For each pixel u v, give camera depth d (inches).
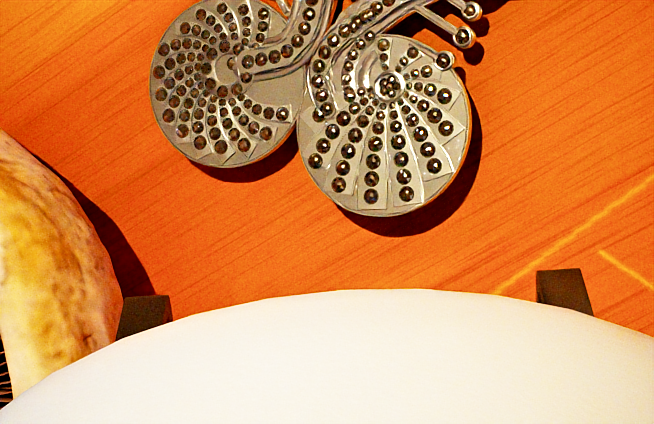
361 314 4.80
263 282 10.60
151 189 10.90
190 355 4.72
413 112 9.70
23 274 9.53
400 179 9.70
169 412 4.46
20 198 9.72
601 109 9.55
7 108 11.34
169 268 10.90
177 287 10.88
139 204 10.95
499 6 9.76
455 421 4.25
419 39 9.99
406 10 9.74
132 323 6.09
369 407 4.32
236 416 4.35
